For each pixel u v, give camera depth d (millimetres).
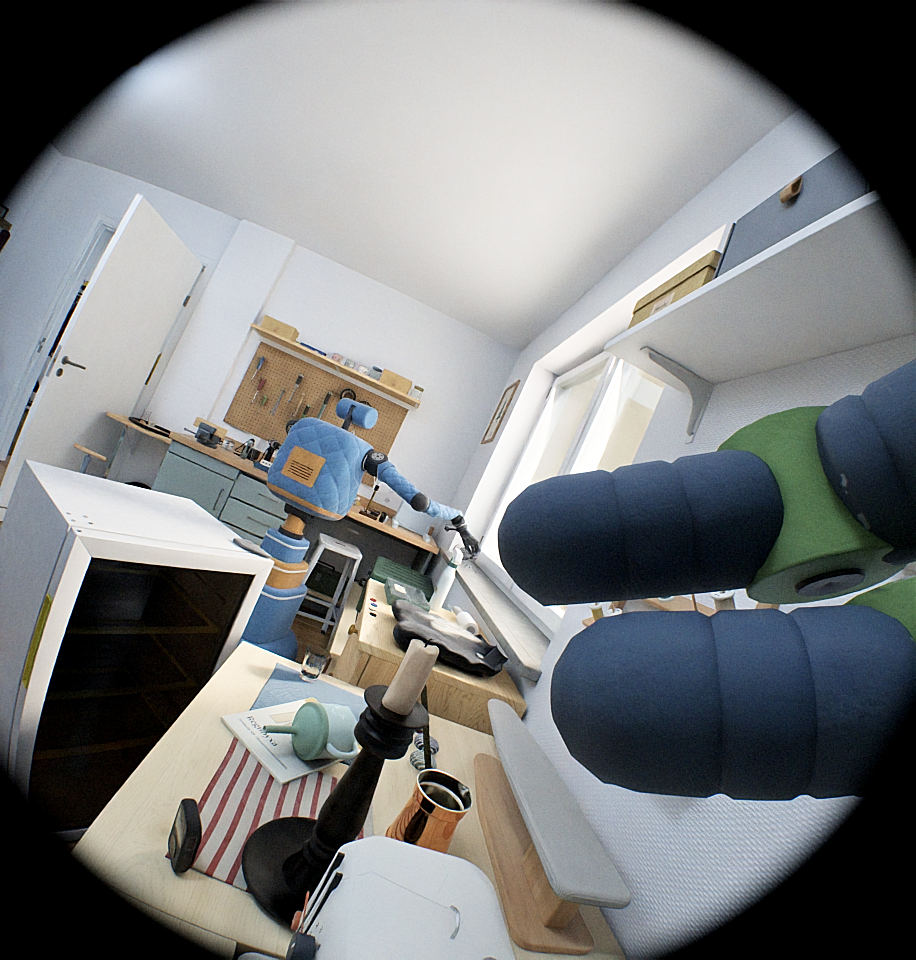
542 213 1890
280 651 2167
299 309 3340
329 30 1313
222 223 3248
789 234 516
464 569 2281
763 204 604
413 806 549
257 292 3242
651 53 1003
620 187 1553
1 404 3079
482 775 789
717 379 888
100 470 3113
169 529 1027
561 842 530
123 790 442
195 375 3208
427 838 527
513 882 545
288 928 372
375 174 2093
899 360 508
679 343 829
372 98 1598
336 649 1681
